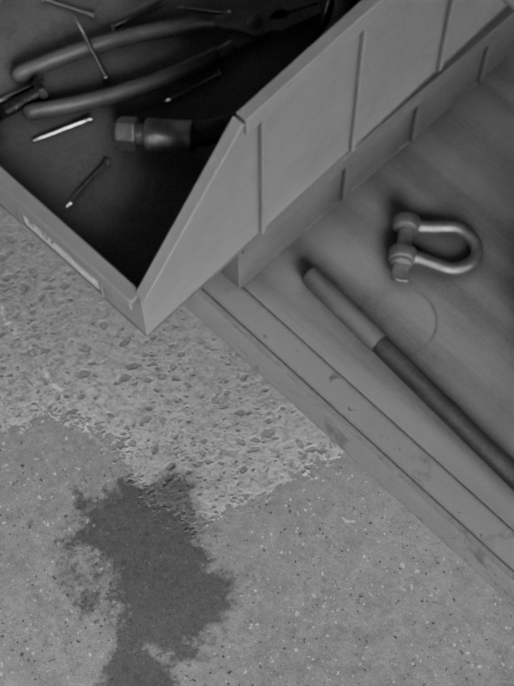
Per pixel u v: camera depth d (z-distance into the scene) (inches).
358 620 49.04
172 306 38.96
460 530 40.70
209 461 50.81
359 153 41.06
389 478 42.09
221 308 42.83
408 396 41.82
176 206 40.12
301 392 42.49
